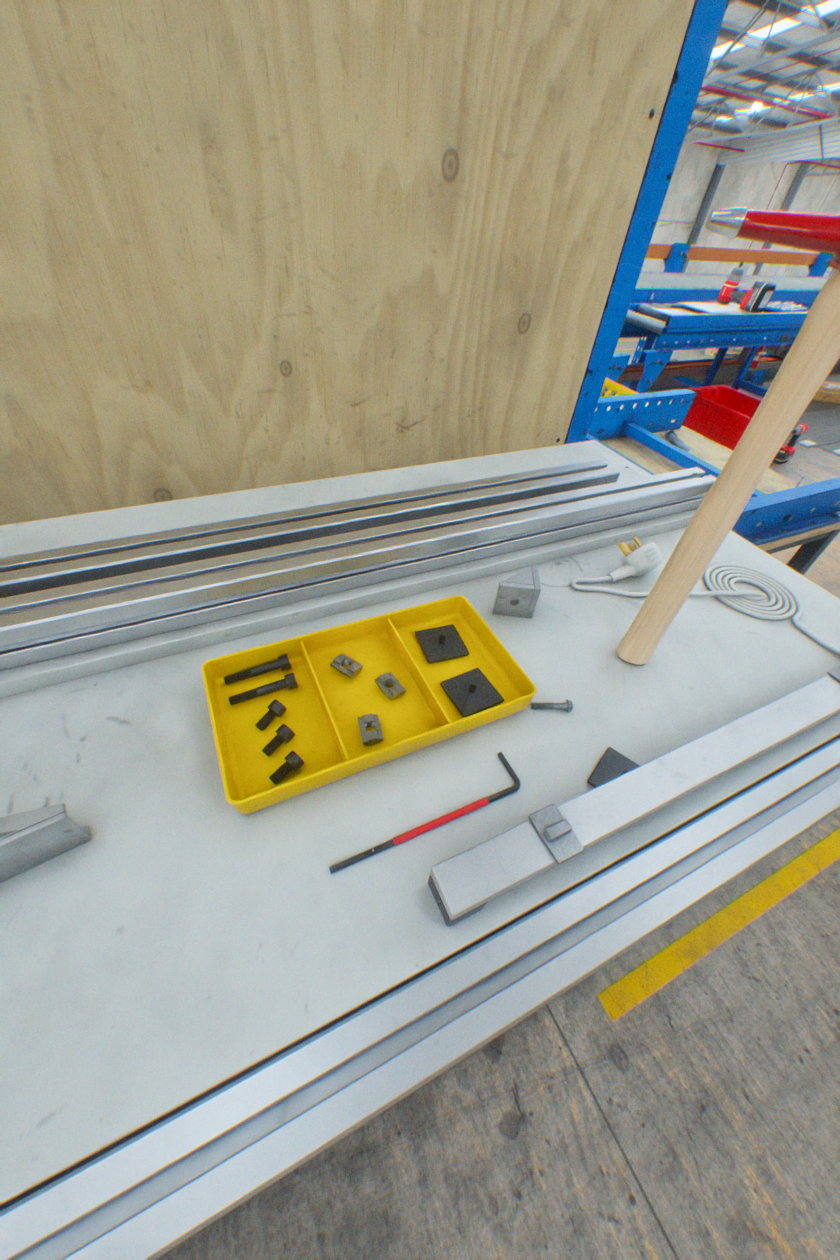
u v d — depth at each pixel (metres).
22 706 0.352
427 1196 0.770
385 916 0.271
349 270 0.534
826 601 0.521
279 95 0.421
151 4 0.360
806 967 1.044
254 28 0.389
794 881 1.176
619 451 1.128
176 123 0.406
